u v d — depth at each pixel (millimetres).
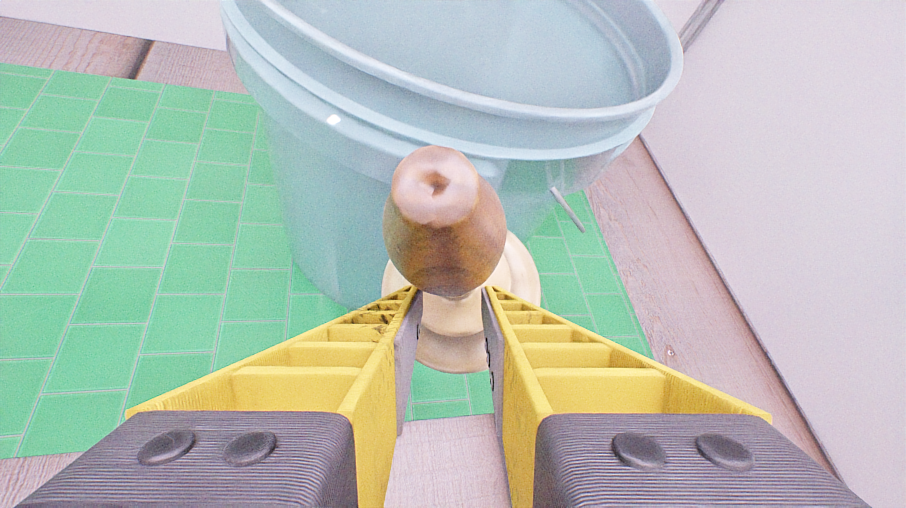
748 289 556
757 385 492
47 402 304
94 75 493
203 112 505
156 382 329
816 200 482
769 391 491
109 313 349
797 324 497
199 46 575
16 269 350
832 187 467
